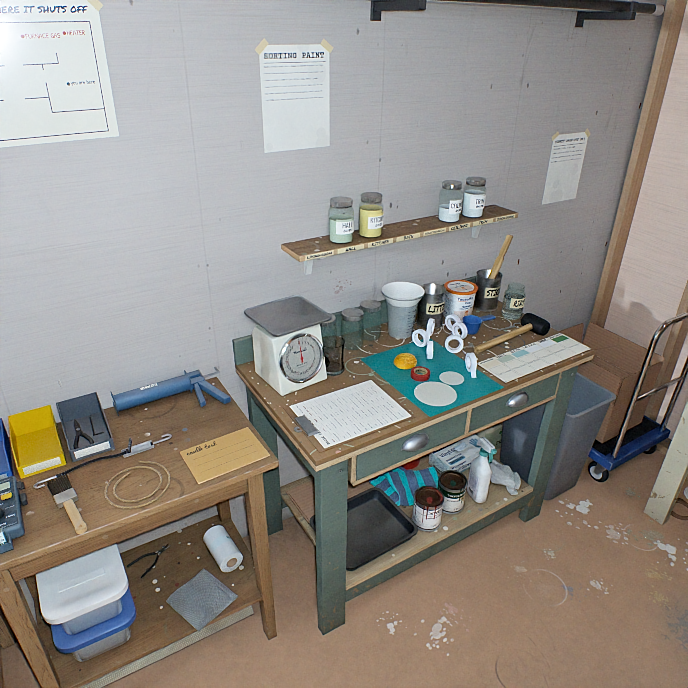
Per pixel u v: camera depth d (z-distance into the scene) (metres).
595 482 2.515
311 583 2.050
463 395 1.687
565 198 2.368
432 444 1.717
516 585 2.044
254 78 1.485
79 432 1.531
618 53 2.161
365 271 1.971
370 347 1.940
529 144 2.121
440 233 2.080
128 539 1.936
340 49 1.573
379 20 1.582
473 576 2.079
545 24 1.912
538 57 1.960
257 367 1.758
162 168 1.462
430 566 2.119
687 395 2.592
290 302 1.743
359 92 1.662
